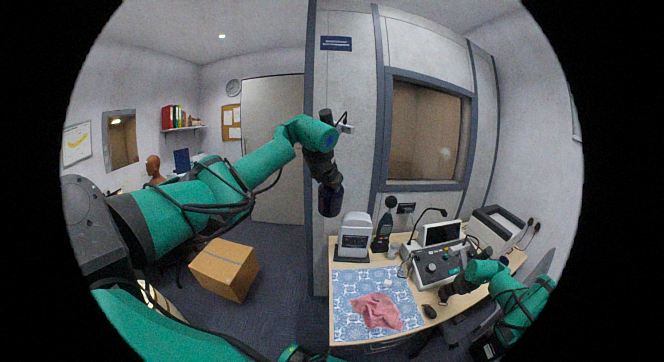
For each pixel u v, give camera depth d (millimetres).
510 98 493
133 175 875
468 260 460
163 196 129
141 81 753
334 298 461
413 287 462
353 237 625
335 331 325
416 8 678
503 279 122
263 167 311
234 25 997
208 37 1055
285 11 935
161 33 561
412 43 566
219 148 2118
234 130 2033
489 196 802
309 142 372
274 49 1722
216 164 253
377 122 692
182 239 144
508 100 519
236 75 1820
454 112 1082
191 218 163
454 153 1139
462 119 744
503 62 427
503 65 442
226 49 1470
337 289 503
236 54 1692
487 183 766
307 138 369
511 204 554
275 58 1763
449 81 608
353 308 411
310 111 687
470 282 241
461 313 283
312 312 906
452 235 589
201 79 1807
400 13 509
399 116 1796
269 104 1683
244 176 290
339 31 573
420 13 725
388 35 565
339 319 371
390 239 792
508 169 611
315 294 1057
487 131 665
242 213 252
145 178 1060
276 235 1873
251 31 1194
